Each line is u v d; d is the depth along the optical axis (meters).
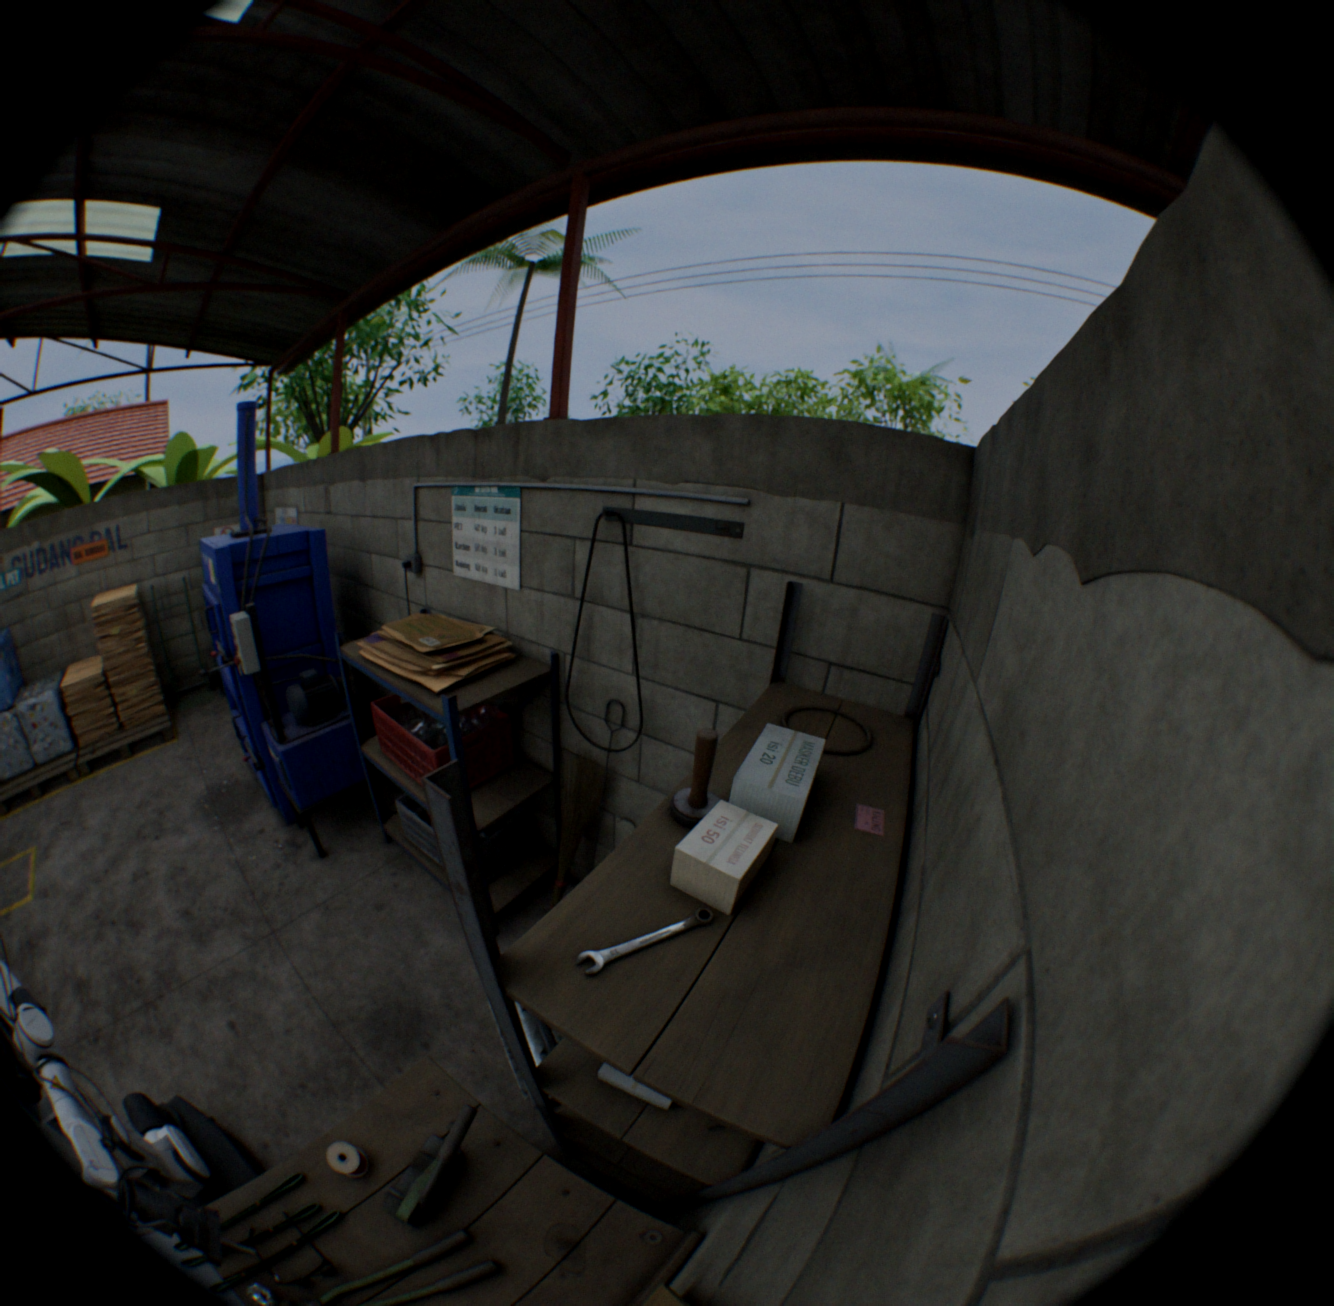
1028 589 0.359
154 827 1.622
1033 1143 0.062
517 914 1.841
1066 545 0.264
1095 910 0.120
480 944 0.357
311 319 2.482
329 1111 0.783
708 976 0.421
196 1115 0.424
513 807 1.658
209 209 0.859
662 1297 0.138
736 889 0.484
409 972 1.445
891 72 0.470
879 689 1.108
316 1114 0.750
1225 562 0.078
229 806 2.020
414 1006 1.306
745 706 1.335
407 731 1.618
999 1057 0.127
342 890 1.747
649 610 1.419
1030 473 0.379
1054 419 0.293
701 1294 0.142
